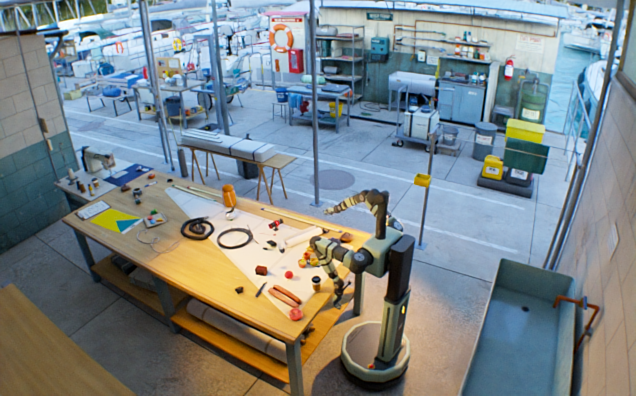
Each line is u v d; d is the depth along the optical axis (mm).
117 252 2992
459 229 4528
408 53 8050
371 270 2349
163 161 6466
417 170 5897
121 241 3100
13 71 3883
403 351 2777
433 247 4251
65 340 964
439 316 3377
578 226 3152
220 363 3007
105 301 3597
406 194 5275
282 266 2807
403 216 4809
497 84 7379
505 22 6741
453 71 7734
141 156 6706
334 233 3143
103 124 8501
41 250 4320
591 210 2773
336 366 2973
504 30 6822
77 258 4190
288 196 5308
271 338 2823
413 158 6275
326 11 8523
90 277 3905
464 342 3102
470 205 4986
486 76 7424
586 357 1869
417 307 3489
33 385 827
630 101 2108
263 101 9317
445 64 7753
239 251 2968
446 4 6333
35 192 4530
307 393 2765
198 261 2870
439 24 7424
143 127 8101
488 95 6911
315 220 3313
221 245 3032
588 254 2532
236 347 2891
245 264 2833
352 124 7714
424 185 3609
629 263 1629
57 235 4602
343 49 8769
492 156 5243
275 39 9485
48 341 956
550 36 6391
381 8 7851
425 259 4079
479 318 3320
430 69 7969
